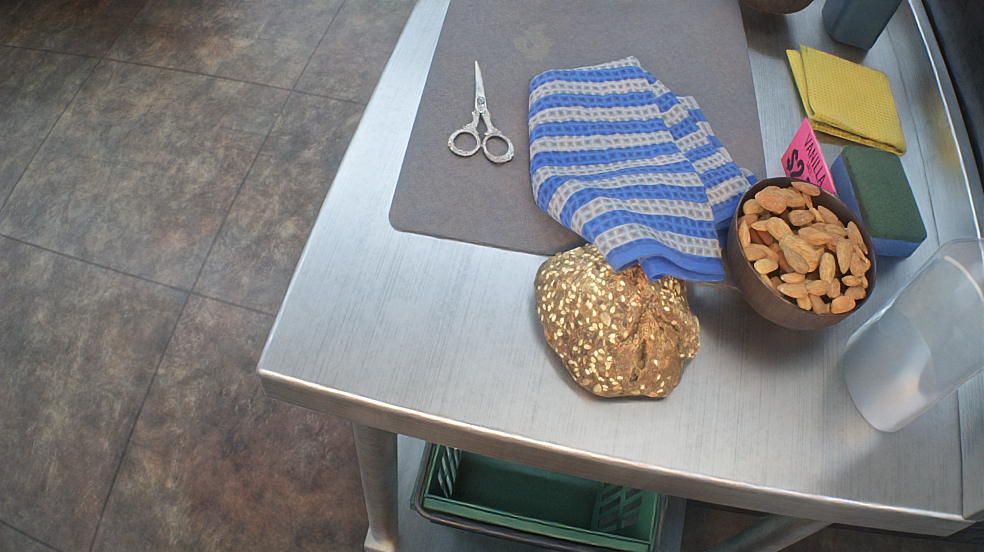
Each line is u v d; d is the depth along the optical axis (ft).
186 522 4.025
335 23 6.401
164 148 5.452
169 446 4.256
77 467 4.071
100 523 3.916
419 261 1.685
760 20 2.363
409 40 2.070
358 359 1.542
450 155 1.846
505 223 1.757
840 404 1.615
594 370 1.513
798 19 2.412
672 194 1.685
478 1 2.190
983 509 1.404
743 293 1.613
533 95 1.903
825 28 2.414
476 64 2.022
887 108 2.159
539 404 1.538
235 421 4.410
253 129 5.642
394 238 1.709
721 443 1.534
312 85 5.956
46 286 4.692
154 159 5.386
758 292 1.545
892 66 2.369
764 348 1.671
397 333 1.585
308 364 1.521
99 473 4.080
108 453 4.159
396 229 1.722
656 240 1.561
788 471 1.513
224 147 5.517
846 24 2.287
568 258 1.614
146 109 5.648
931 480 1.529
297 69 6.040
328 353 1.540
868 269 1.614
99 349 4.514
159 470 4.164
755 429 1.560
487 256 1.713
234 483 4.202
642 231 1.563
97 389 4.367
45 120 5.486
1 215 4.943
